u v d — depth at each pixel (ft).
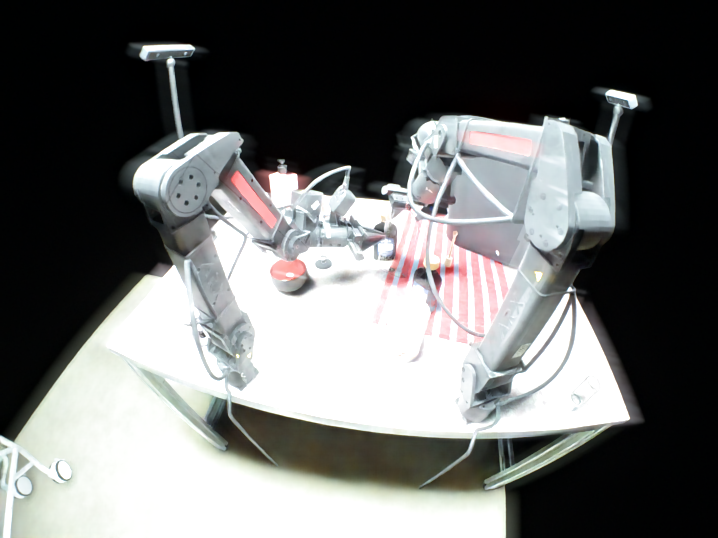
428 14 2.254
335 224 1.845
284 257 1.543
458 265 2.532
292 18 2.461
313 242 1.793
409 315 1.576
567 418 1.328
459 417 1.412
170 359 1.589
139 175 0.771
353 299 2.150
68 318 3.705
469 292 2.243
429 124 1.545
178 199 0.772
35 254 2.880
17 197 2.356
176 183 0.745
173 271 2.316
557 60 2.208
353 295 2.184
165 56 1.479
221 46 2.719
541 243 0.741
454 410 1.448
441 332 1.906
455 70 2.623
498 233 2.387
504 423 1.360
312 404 1.465
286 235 1.515
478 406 1.263
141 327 1.764
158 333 1.744
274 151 3.649
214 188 0.901
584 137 0.641
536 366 1.661
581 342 1.802
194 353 1.655
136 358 1.544
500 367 1.114
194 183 0.812
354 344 1.817
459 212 2.511
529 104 2.651
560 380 1.554
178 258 0.961
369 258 2.573
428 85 2.803
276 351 1.737
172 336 1.741
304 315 1.999
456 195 2.455
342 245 1.892
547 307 0.880
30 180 2.540
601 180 0.694
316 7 2.354
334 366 1.677
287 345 1.781
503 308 1.036
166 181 0.713
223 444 3.150
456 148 1.254
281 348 1.759
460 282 2.340
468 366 1.249
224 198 1.085
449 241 2.856
